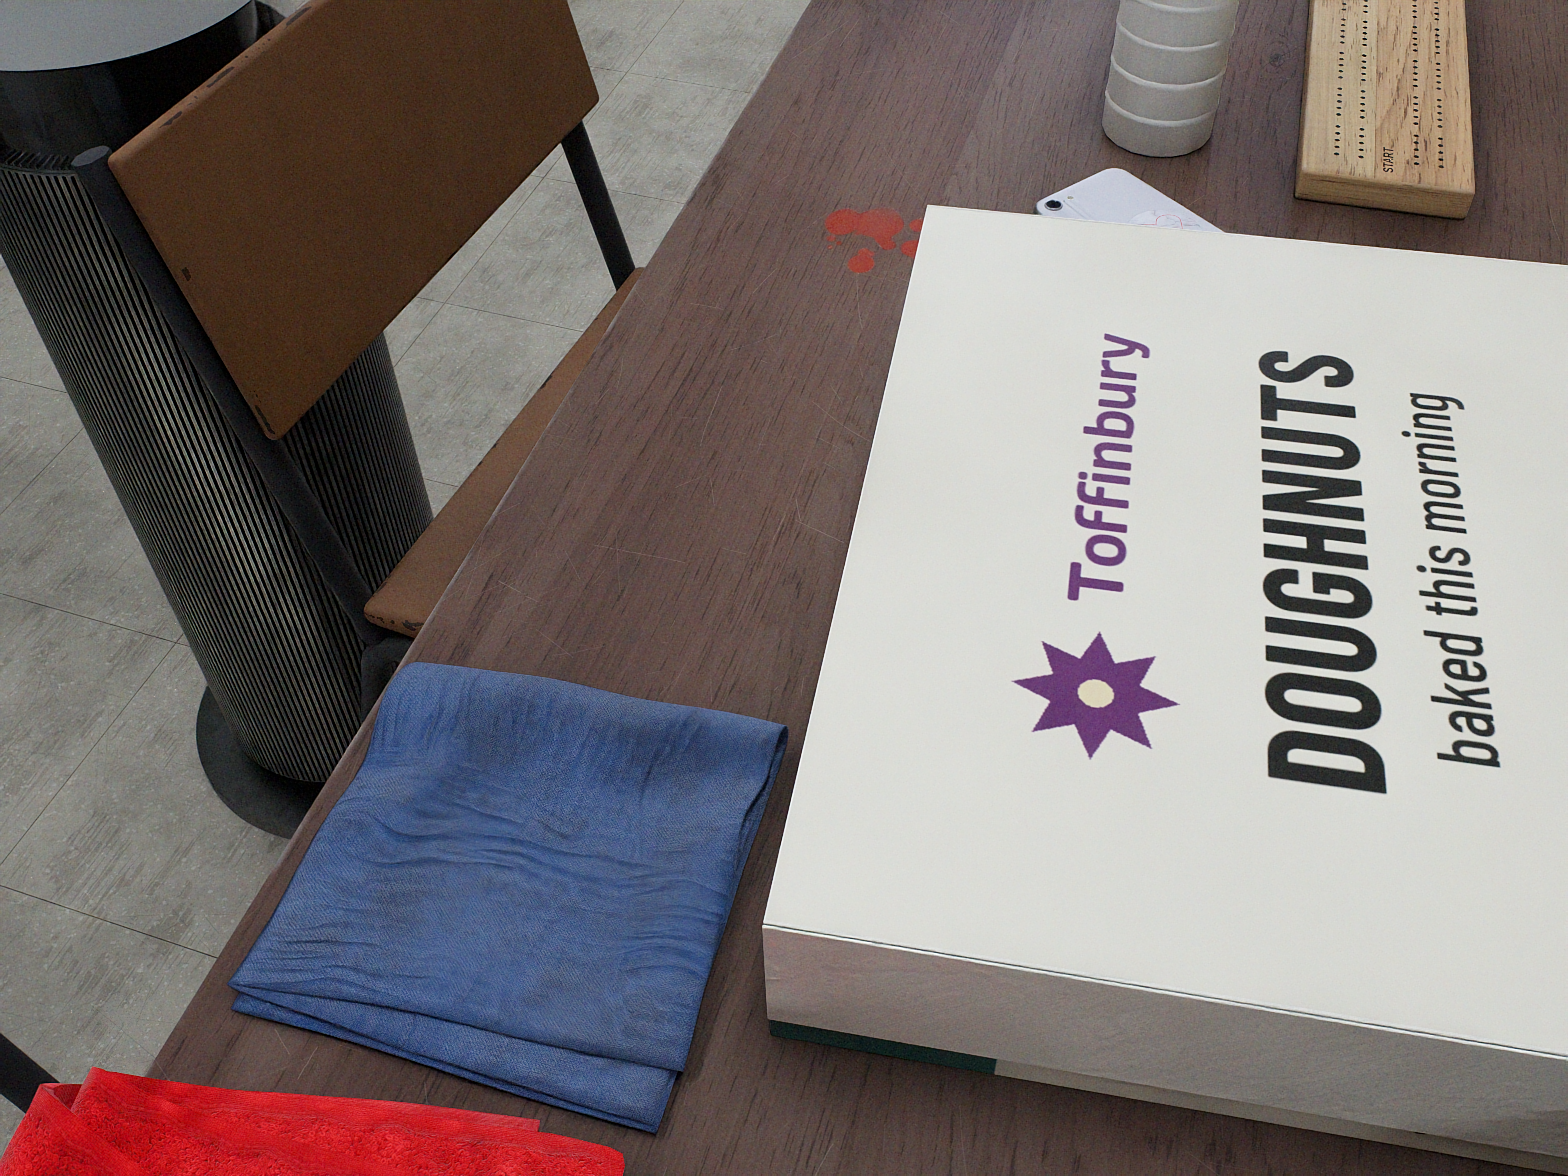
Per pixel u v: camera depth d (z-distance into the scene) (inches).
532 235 82.26
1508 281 26.01
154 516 46.59
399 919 21.32
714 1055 20.13
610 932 21.09
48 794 58.40
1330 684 20.28
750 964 21.00
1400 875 18.32
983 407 24.12
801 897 18.28
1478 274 26.16
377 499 48.80
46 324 41.81
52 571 66.26
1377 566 21.68
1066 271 26.45
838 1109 19.60
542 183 85.58
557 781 22.74
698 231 32.56
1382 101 34.01
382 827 22.18
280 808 56.77
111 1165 17.75
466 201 40.97
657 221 82.90
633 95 91.69
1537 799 19.01
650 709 23.10
